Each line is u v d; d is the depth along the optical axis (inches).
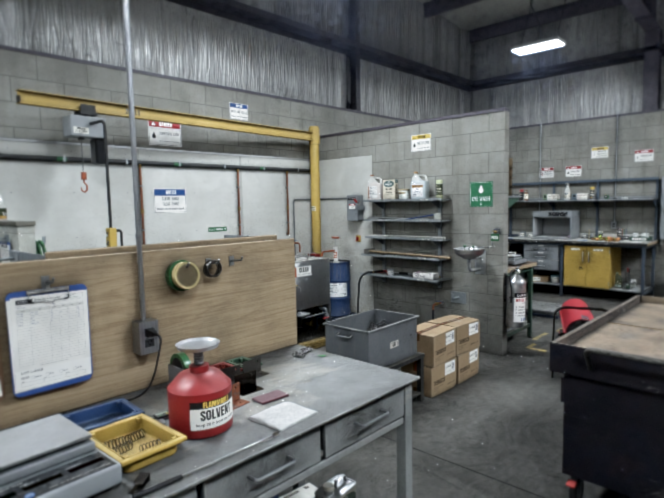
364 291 243.94
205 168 212.93
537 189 350.42
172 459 51.37
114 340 67.99
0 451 45.27
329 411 62.45
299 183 252.63
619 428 91.47
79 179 176.37
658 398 86.74
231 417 58.53
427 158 213.82
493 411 145.94
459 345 168.24
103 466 45.47
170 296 73.71
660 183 300.22
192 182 208.76
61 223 172.80
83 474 44.17
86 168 177.90
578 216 327.59
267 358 84.56
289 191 248.02
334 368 78.72
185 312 75.63
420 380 153.70
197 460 51.06
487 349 201.88
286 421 59.28
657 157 300.19
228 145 220.96
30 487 42.25
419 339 158.02
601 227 324.33
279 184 243.12
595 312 269.99
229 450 53.01
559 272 344.73
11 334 58.26
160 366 73.08
